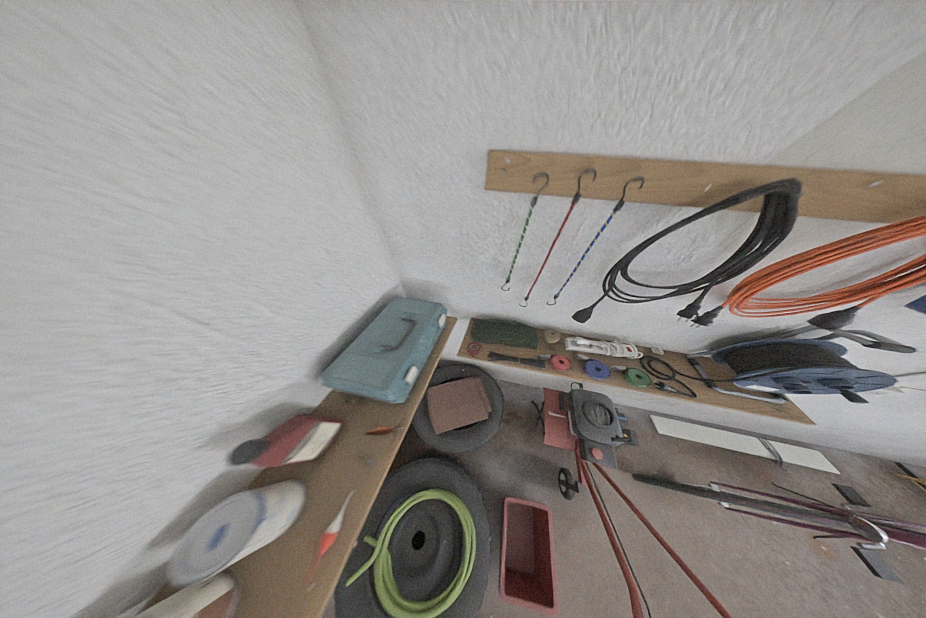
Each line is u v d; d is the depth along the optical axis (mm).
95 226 188
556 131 338
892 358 604
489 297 764
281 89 292
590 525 1054
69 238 179
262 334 355
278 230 336
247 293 317
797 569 970
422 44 290
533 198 393
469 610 682
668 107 291
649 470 1254
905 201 309
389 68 316
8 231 156
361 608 675
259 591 310
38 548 203
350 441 473
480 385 1300
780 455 1313
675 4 228
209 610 275
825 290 471
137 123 195
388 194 496
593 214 436
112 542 250
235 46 241
